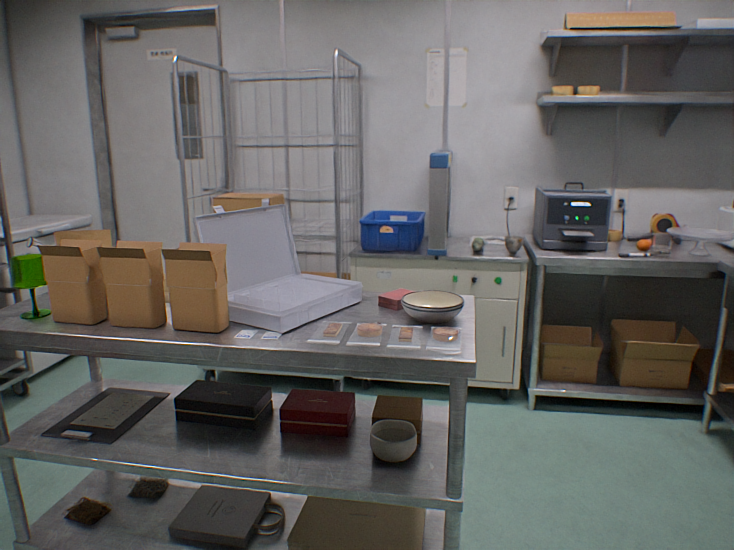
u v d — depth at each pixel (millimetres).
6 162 3366
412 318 1399
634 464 2214
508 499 2012
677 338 3035
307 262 3317
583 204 2508
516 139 2936
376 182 3126
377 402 1550
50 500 1997
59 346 1304
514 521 1892
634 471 2166
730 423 2157
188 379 3053
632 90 2775
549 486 2084
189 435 1513
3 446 1444
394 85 2980
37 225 3031
